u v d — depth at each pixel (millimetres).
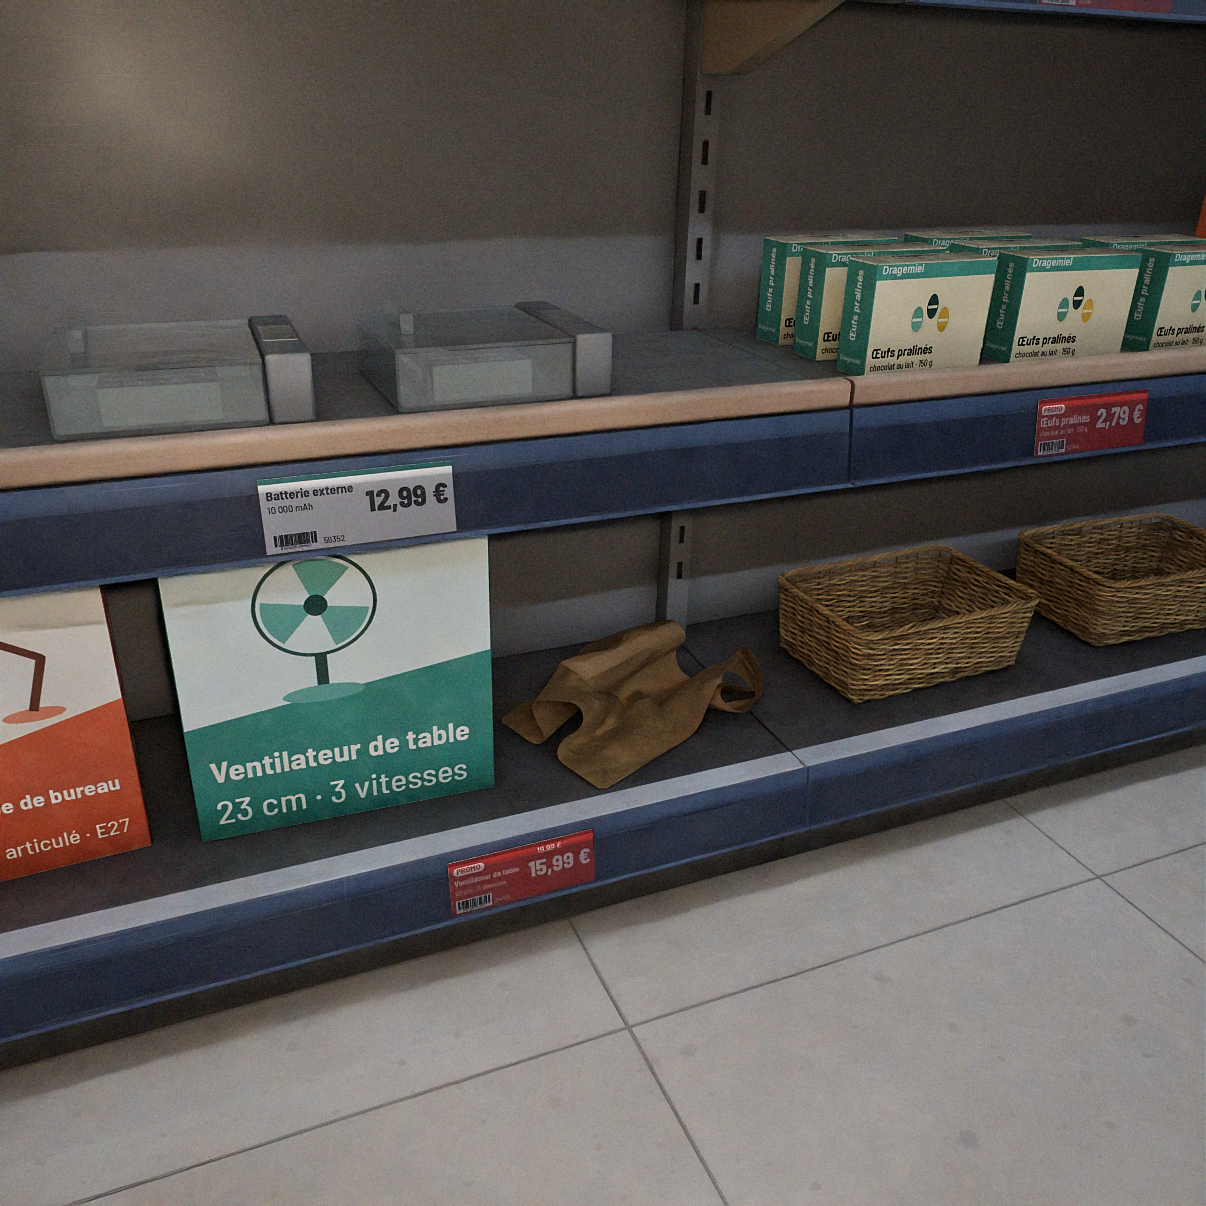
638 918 1162
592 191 1169
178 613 922
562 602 1374
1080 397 1096
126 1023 991
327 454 820
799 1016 1044
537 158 1132
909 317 1041
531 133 1119
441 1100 947
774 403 960
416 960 1098
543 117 1117
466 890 1035
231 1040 1001
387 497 844
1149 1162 909
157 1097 943
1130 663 1401
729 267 1271
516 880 1054
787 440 976
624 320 1247
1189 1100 967
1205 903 1206
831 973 1096
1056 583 1475
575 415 888
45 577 766
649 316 1257
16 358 1019
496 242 1151
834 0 930
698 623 1476
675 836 1119
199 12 962
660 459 931
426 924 1026
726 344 1181
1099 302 1128
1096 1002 1069
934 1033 1029
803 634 1349
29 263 991
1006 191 1380
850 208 1302
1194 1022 1049
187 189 1016
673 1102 951
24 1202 852
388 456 837
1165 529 1619
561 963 1099
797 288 1160
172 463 778
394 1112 935
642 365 1080
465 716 1069
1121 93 1387
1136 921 1177
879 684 1282
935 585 1499
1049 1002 1068
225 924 950
